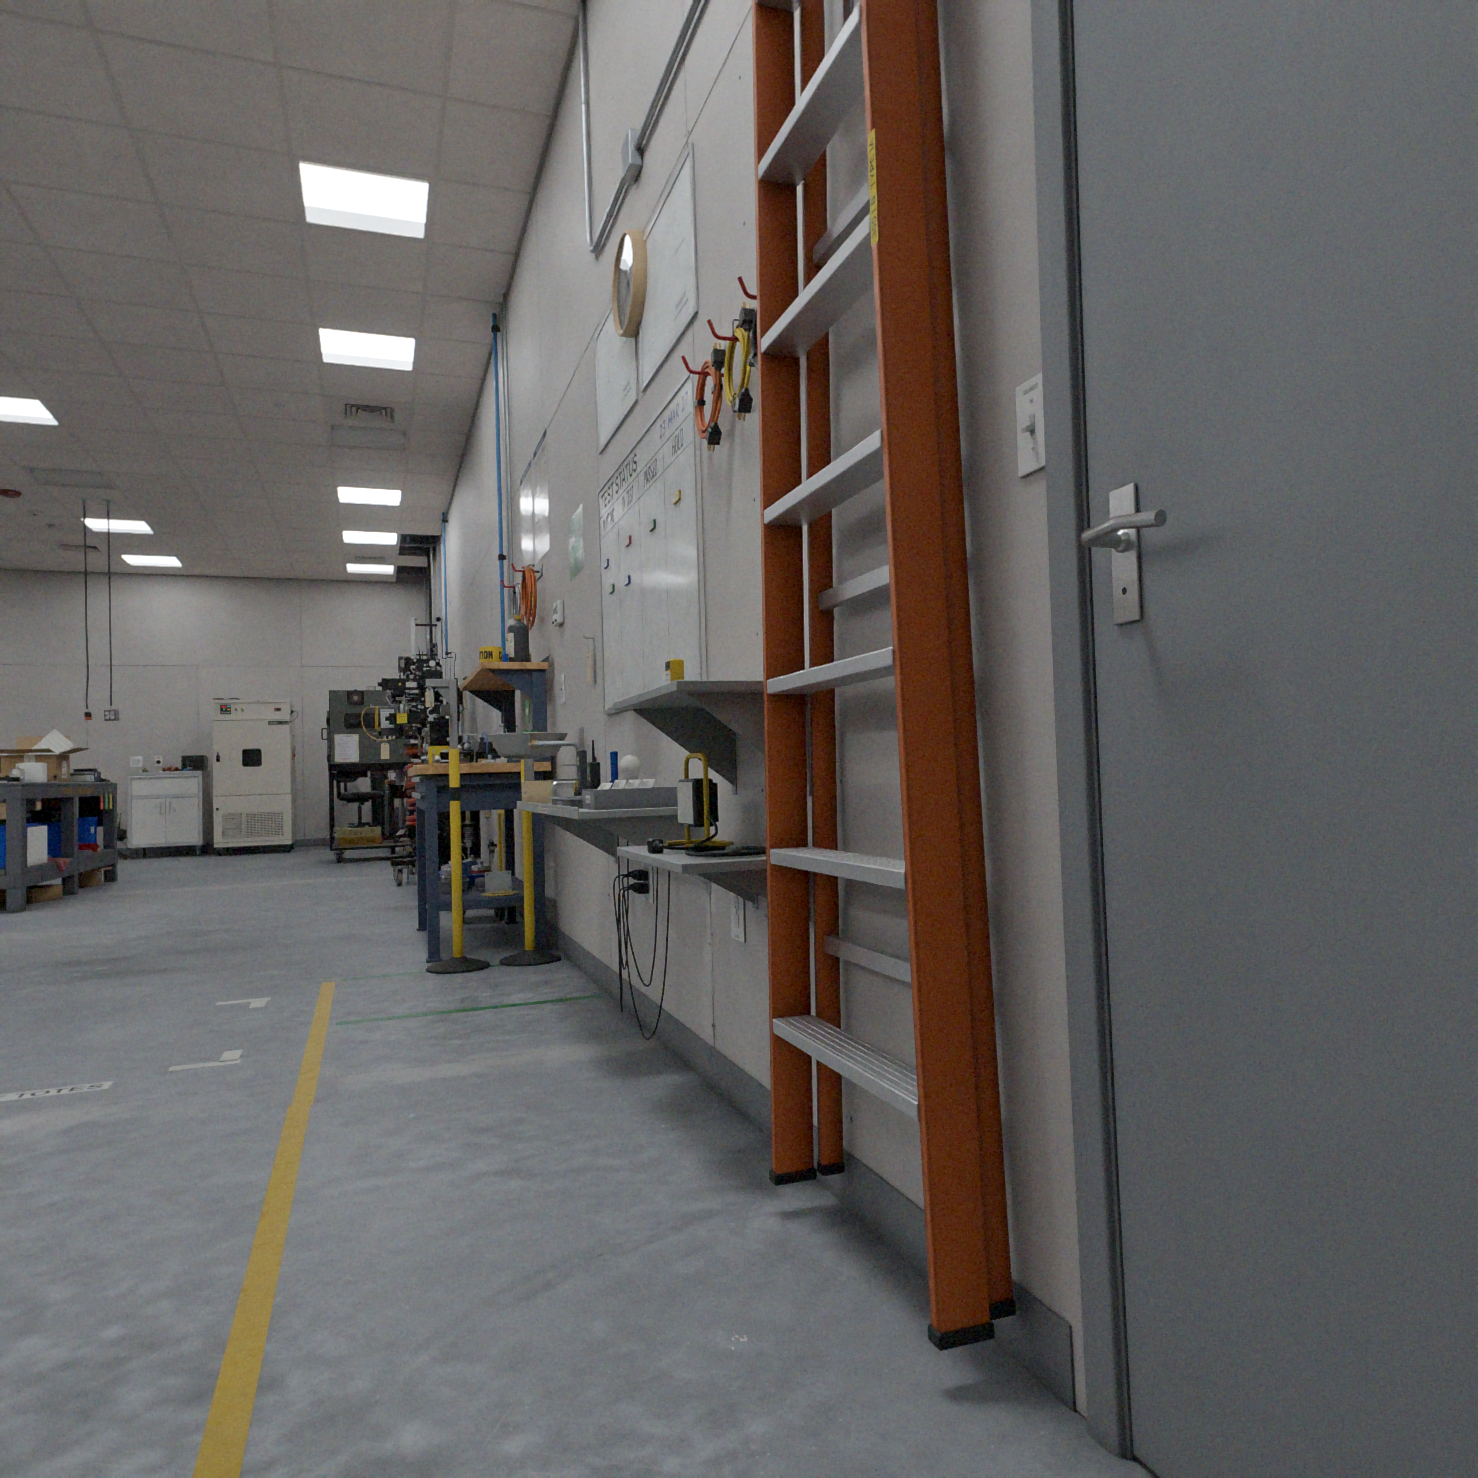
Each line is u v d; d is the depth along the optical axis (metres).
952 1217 1.353
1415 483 0.862
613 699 3.637
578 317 4.152
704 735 2.451
